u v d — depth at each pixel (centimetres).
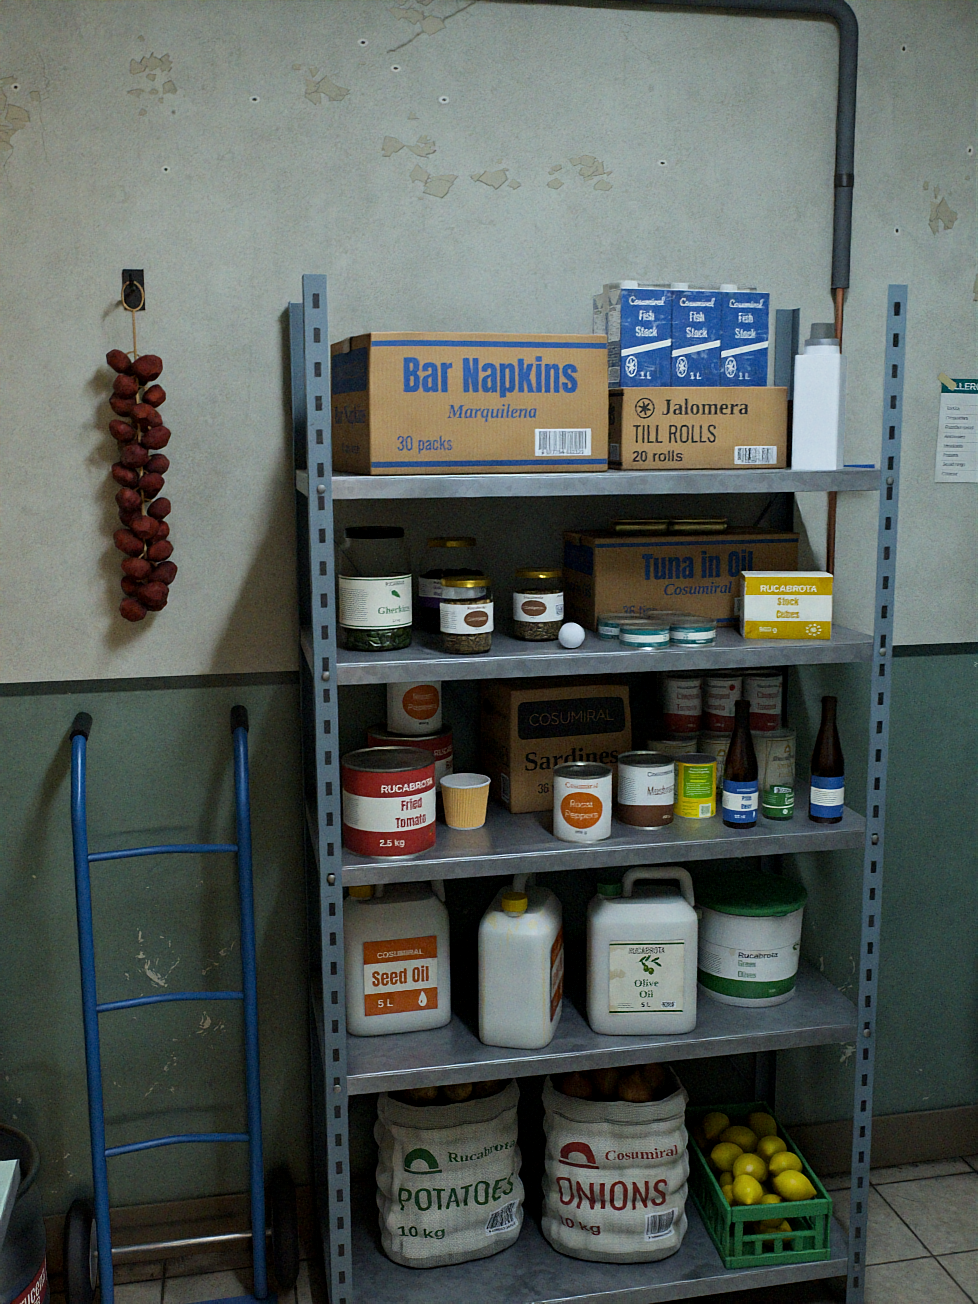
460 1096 232.8
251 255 232.6
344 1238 216.5
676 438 219.8
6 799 238.5
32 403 229.0
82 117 223.5
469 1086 233.6
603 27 238.8
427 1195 233.1
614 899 226.4
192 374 233.7
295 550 242.2
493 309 242.7
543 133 239.6
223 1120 256.5
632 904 224.0
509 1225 239.0
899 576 267.9
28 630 234.8
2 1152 233.0
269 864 250.4
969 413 265.2
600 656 210.1
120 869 244.8
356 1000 225.2
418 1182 232.6
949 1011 286.5
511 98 237.4
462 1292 228.8
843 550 264.5
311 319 192.6
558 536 252.0
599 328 228.2
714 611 235.4
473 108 236.4
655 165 244.6
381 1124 238.7
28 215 224.2
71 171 224.5
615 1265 236.0
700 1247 241.0
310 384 194.0
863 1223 236.8
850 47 244.0
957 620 272.1
